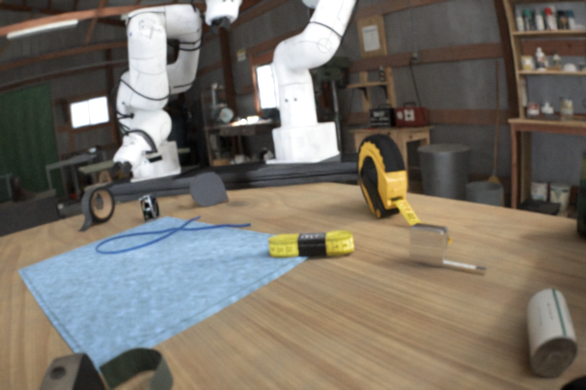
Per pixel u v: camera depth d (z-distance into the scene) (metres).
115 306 0.335
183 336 0.286
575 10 1.960
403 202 0.502
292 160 0.832
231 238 0.510
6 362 0.230
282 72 0.813
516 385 0.174
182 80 0.892
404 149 3.290
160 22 0.699
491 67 2.832
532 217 0.441
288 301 0.331
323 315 0.301
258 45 5.521
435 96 3.422
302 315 0.305
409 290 0.320
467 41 2.943
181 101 8.273
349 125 4.494
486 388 0.180
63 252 0.531
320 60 0.734
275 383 0.223
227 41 6.171
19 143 4.381
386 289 0.329
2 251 0.565
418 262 0.369
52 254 0.525
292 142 0.821
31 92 4.371
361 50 3.968
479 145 3.165
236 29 5.988
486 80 2.916
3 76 5.711
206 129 5.996
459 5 2.870
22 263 0.490
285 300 0.334
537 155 2.689
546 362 0.168
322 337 0.269
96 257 0.483
